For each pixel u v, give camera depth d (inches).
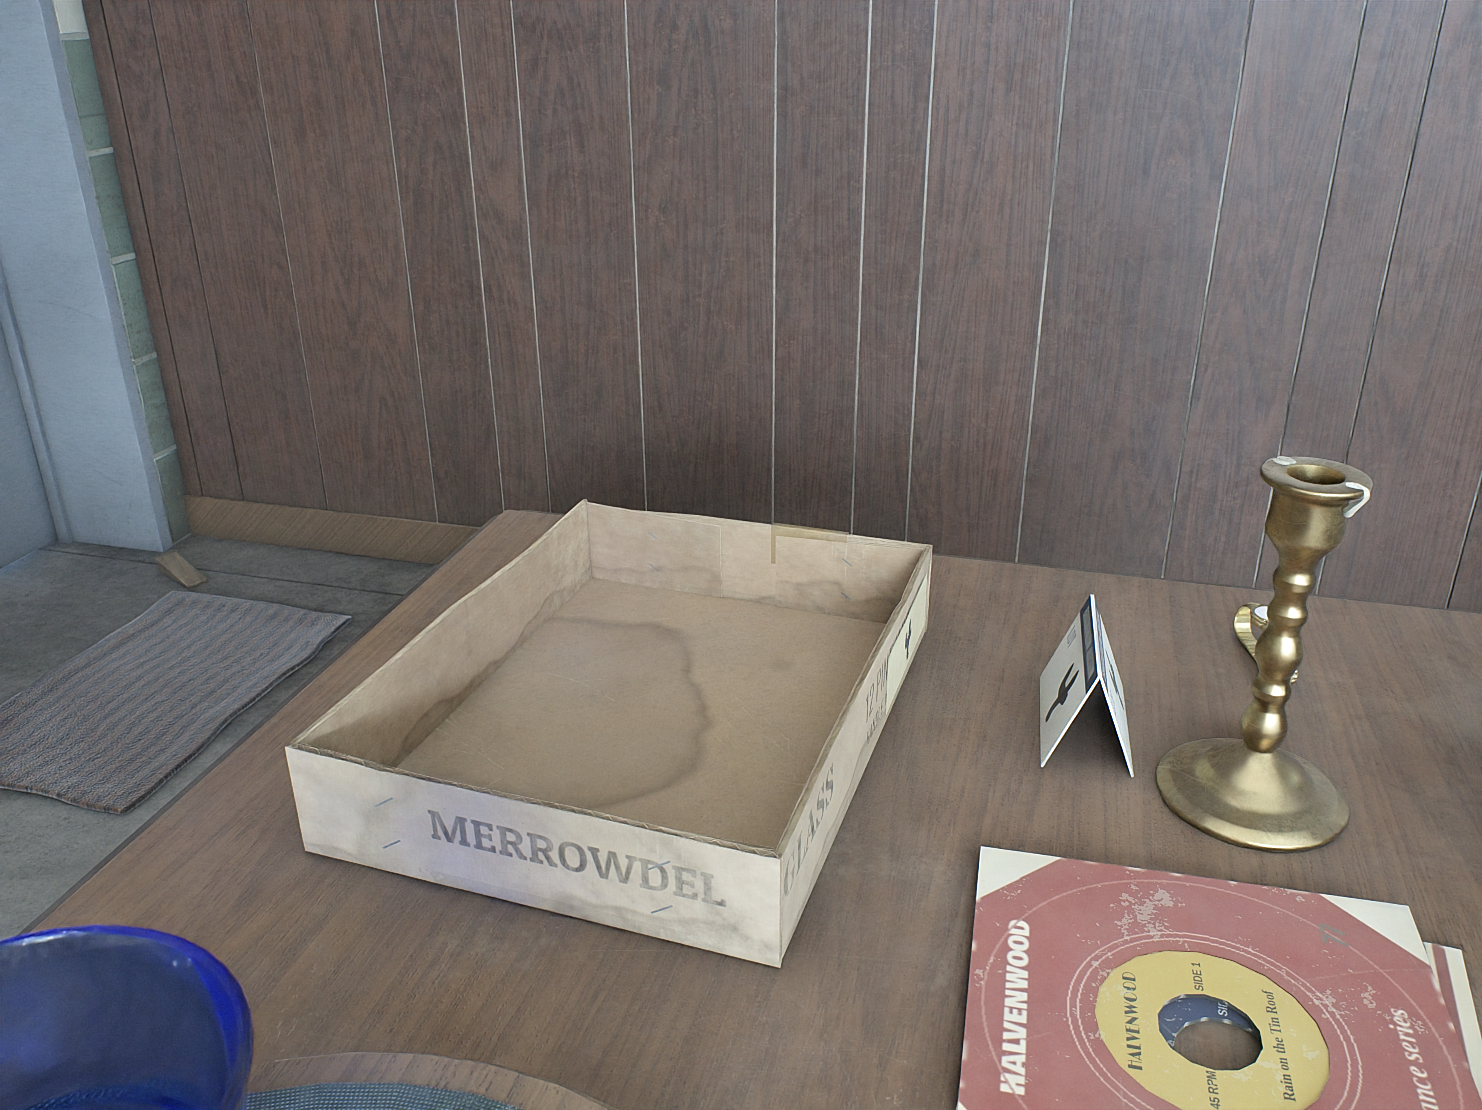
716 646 28.84
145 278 97.03
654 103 81.06
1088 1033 18.14
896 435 86.19
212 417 100.91
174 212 93.89
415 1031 18.51
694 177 82.40
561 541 30.18
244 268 94.32
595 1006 18.95
